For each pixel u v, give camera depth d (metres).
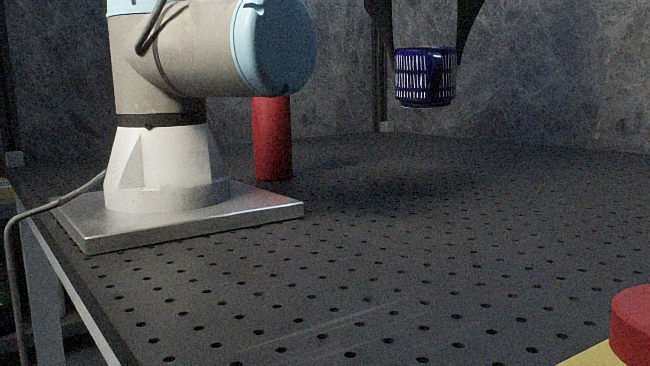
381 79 1.456
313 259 0.425
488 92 1.194
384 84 1.464
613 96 0.968
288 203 0.546
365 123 1.484
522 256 0.418
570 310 0.319
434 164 0.883
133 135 0.527
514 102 1.142
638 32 0.920
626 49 0.940
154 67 0.496
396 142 1.214
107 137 1.120
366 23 1.440
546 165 0.842
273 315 0.324
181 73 0.479
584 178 0.727
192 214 0.511
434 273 0.386
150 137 0.523
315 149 1.127
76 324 1.870
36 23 1.023
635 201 0.588
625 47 0.941
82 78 1.079
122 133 0.535
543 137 1.095
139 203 0.519
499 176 0.760
